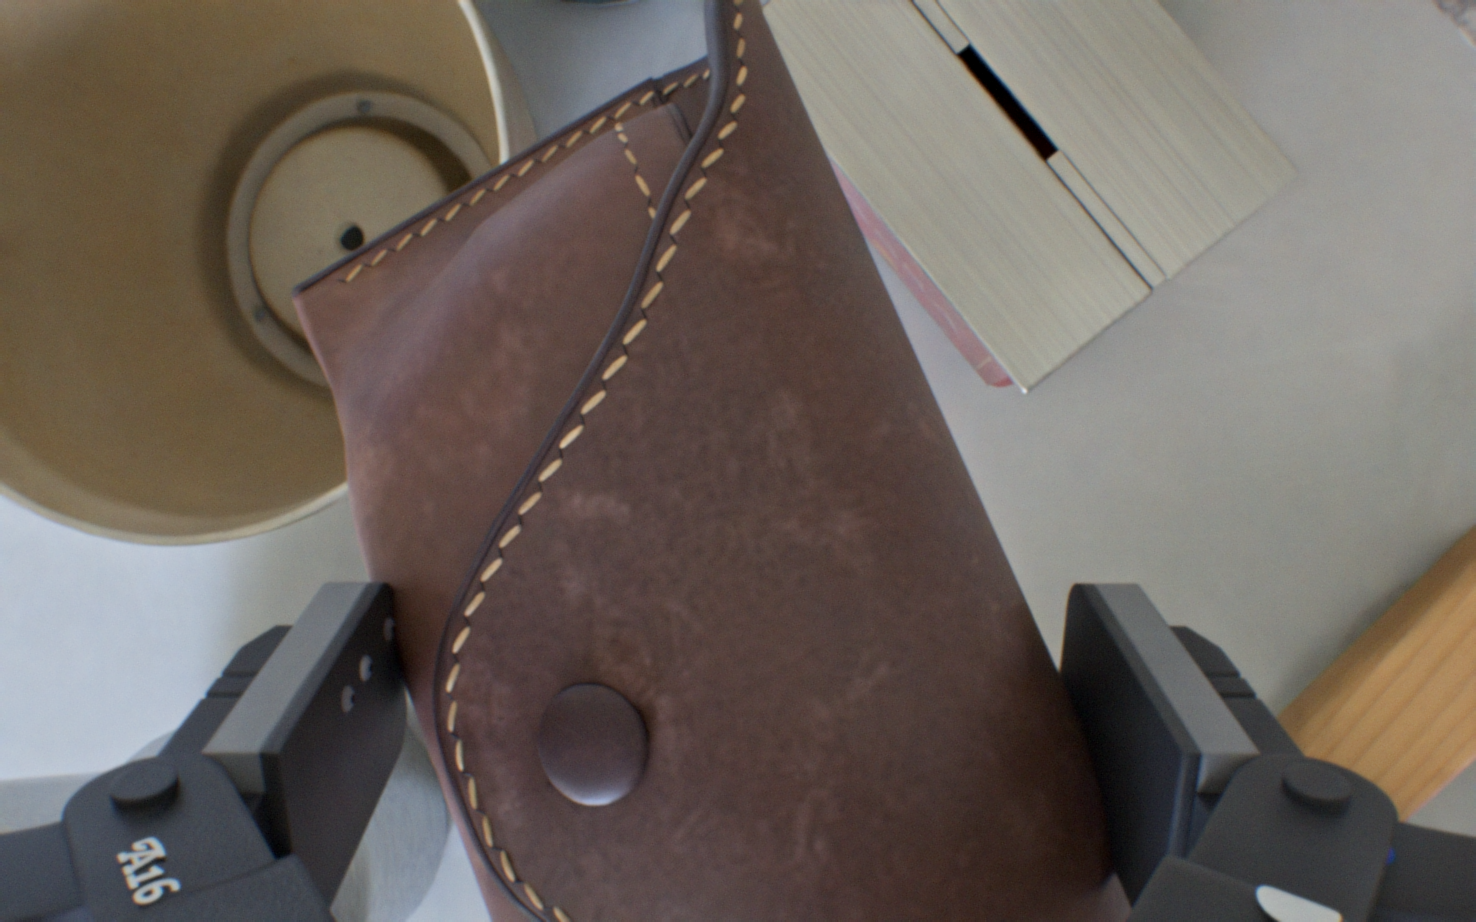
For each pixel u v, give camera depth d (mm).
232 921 76
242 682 123
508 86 272
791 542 120
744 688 119
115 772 100
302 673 117
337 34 342
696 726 120
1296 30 335
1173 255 254
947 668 120
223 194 369
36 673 397
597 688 122
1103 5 254
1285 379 339
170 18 328
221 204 369
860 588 120
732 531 121
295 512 265
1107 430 347
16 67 310
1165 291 343
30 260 325
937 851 116
